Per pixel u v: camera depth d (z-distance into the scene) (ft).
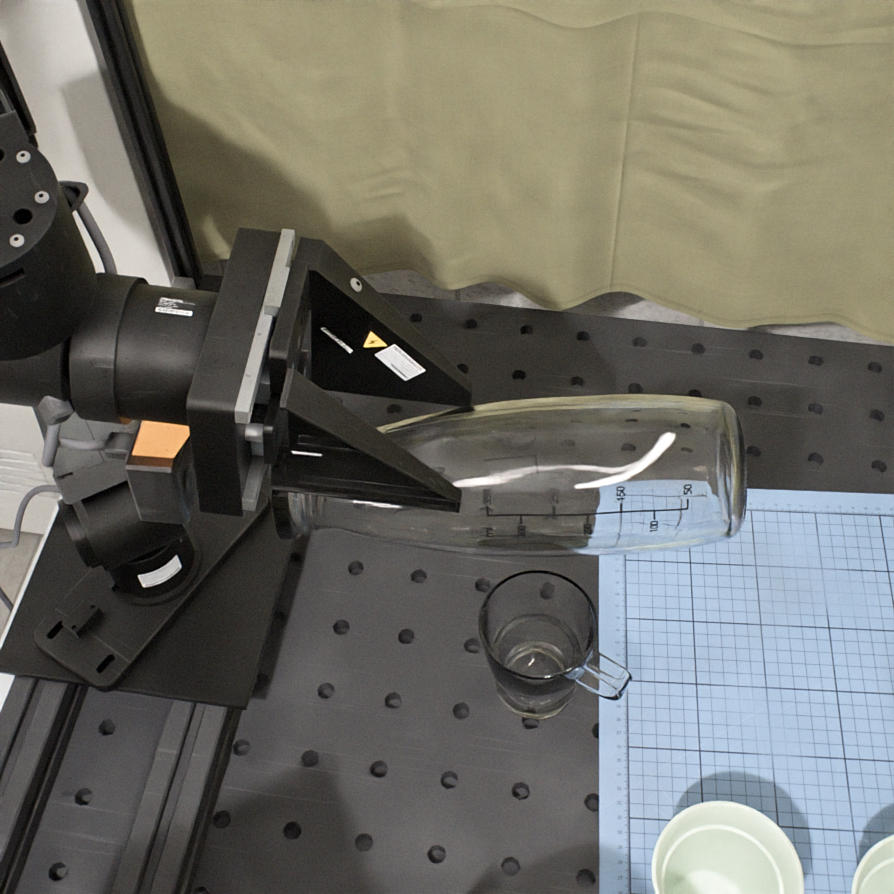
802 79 2.823
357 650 2.991
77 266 1.448
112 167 3.770
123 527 2.536
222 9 3.029
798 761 2.783
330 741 2.858
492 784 2.785
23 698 2.806
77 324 1.500
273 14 2.983
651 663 2.936
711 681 2.904
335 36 3.004
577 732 2.849
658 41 2.904
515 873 2.706
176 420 1.610
